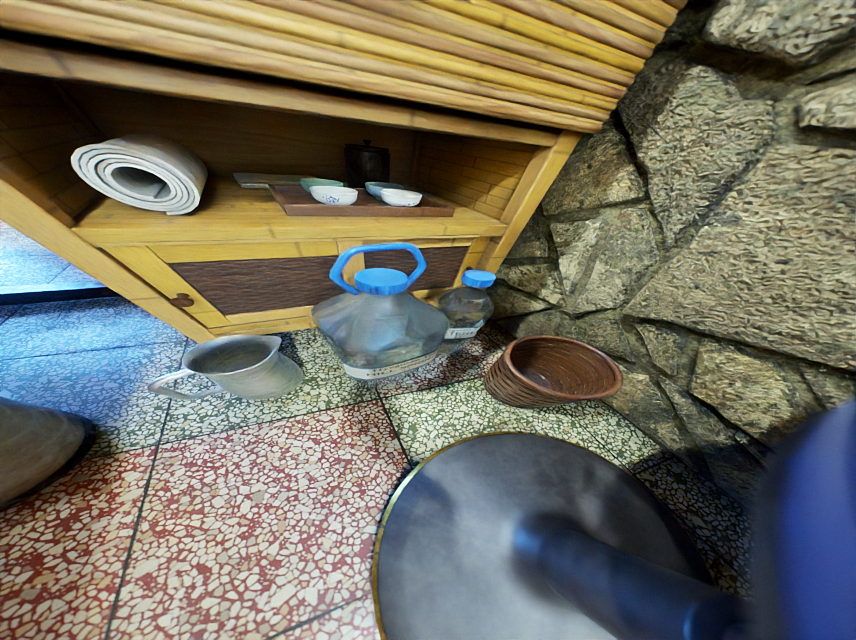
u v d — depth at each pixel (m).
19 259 0.698
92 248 0.269
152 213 0.307
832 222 0.212
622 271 0.375
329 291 0.466
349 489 0.342
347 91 0.391
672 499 0.376
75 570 0.259
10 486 0.273
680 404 0.378
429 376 0.518
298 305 0.476
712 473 0.387
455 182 0.520
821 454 0.058
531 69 0.228
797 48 0.195
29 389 0.406
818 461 0.057
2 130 0.238
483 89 0.231
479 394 0.495
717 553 0.329
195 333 0.443
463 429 0.431
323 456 0.372
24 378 0.420
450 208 0.427
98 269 0.291
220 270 0.354
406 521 0.306
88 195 0.316
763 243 0.246
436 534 0.295
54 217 0.237
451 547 0.285
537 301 0.537
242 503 0.318
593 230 0.389
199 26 0.156
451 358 0.567
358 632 0.247
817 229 0.219
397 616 0.247
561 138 0.318
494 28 0.198
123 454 0.347
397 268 0.490
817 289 0.233
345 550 0.293
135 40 0.154
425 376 0.517
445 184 0.549
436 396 0.480
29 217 0.229
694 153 0.268
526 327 0.596
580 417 0.477
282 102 0.214
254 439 0.381
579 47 0.224
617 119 0.321
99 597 0.247
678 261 0.306
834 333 0.236
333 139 0.518
